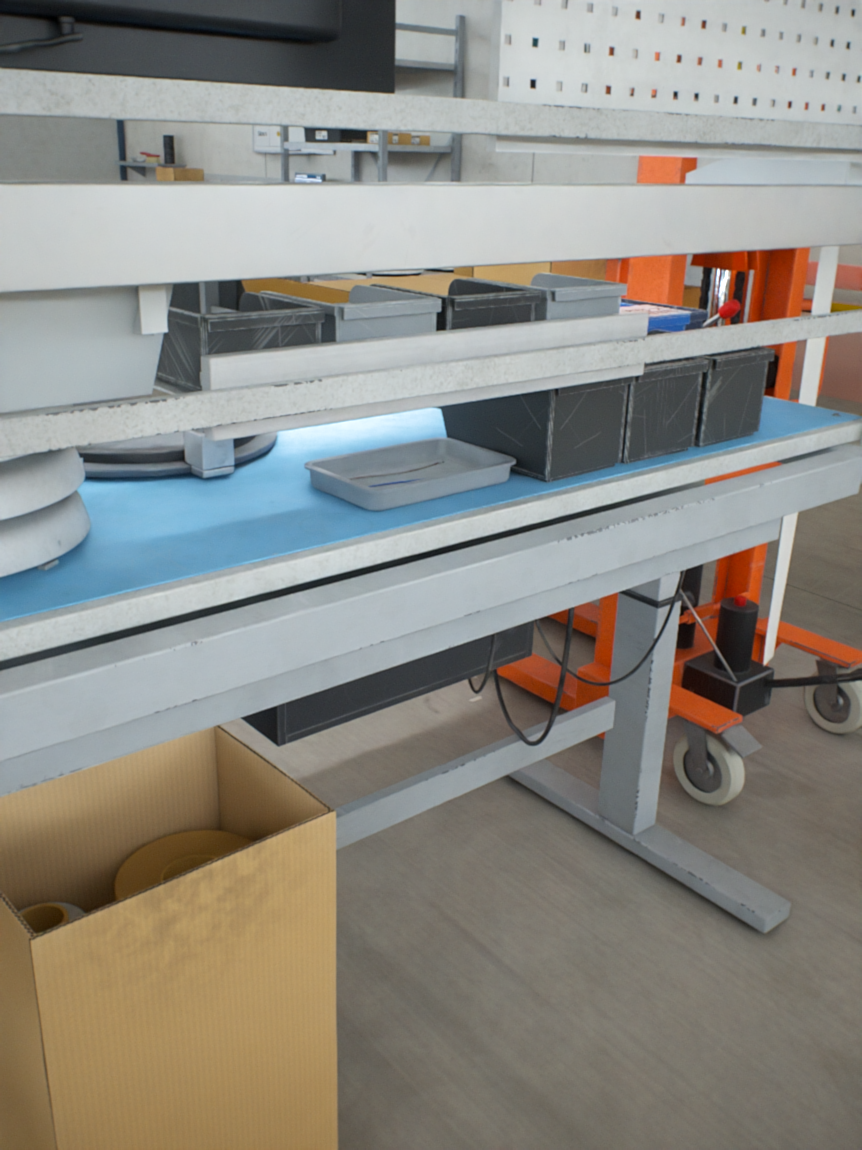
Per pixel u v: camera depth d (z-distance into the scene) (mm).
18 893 1330
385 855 2219
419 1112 1629
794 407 1834
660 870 2196
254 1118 1333
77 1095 1141
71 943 1081
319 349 1022
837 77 1432
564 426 1359
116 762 1369
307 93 918
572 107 1111
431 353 1110
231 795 1459
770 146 1385
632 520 1341
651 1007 1842
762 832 2329
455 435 1480
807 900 2119
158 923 1146
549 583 1273
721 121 1262
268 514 1230
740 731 2342
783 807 2421
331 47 1162
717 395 1545
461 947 1969
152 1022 1181
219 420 958
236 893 1205
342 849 2234
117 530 1166
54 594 997
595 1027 1796
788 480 1543
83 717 931
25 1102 1209
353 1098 1650
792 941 2007
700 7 1232
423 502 1286
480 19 5253
